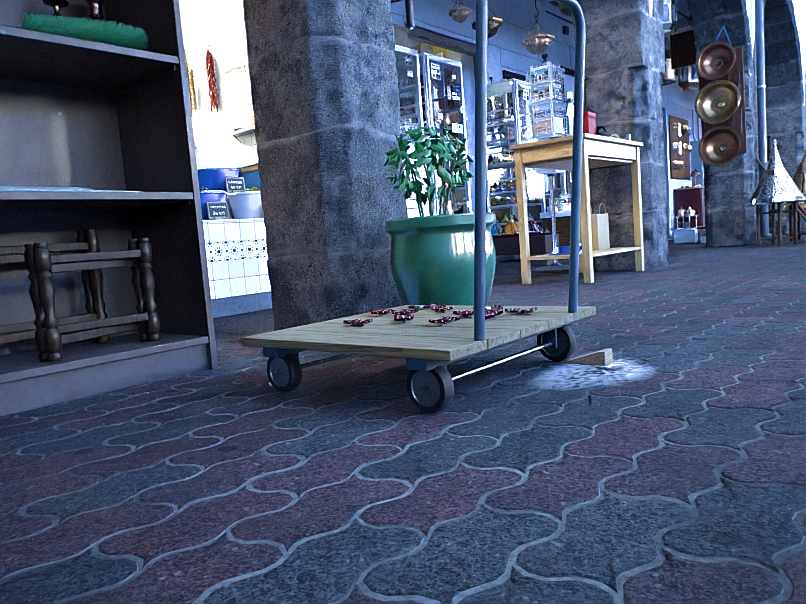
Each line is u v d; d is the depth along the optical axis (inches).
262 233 146.59
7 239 73.46
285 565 27.79
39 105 75.97
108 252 70.80
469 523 30.42
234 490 37.15
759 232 252.99
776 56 345.68
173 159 75.99
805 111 355.35
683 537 27.51
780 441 38.09
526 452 39.51
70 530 33.17
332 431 47.17
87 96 80.14
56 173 77.42
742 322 80.51
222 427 50.59
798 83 346.69
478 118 46.67
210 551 29.63
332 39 88.47
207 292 75.56
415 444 42.74
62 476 41.79
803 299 96.73
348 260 91.20
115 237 82.86
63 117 78.01
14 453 48.00
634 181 173.18
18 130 74.28
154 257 81.42
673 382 53.75
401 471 37.93
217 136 230.44
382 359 74.34
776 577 23.95
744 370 55.88
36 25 64.59
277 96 93.70
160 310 82.06
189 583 26.90
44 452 47.53
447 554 27.67
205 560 28.80
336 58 88.69
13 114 73.89
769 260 178.63
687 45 290.19
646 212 179.08
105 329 70.65
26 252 64.57
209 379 70.42
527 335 54.21
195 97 233.18
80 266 68.04
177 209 76.75
